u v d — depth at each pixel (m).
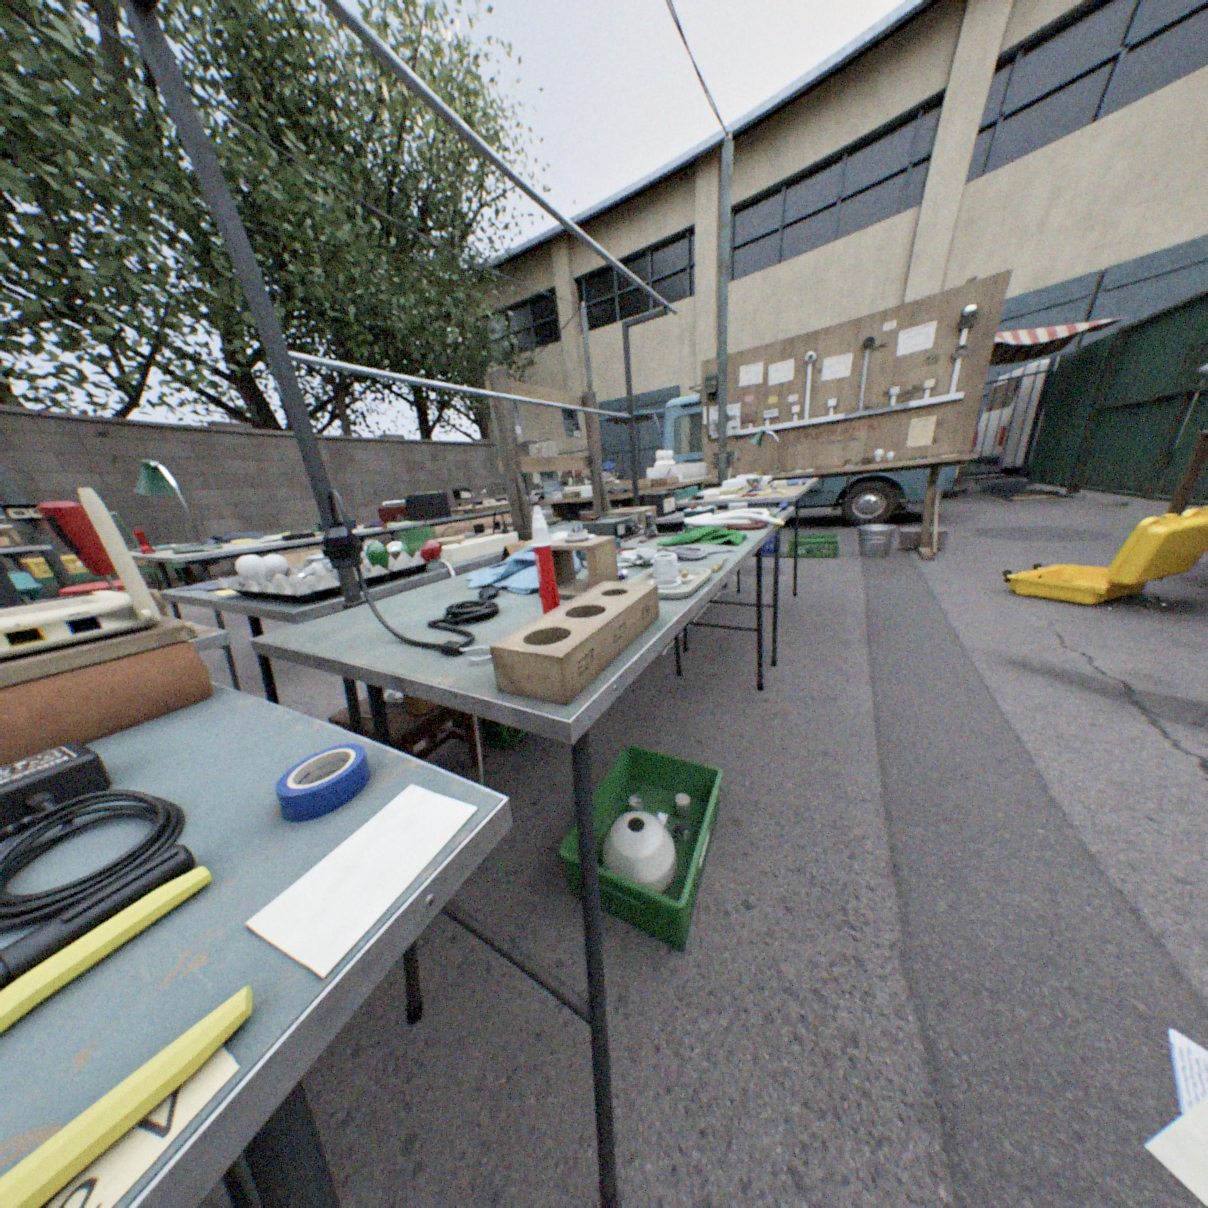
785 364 3.758
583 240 1.002
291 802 0.263
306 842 0.251
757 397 3.934
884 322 3.379
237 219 0.598
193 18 7.224
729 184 2.537
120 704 0.408
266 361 7.688
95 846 0.278
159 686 0.425
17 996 0.196
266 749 0.348
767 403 3.905
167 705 0.430
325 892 0.218
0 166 4.020
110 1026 0.187
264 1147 0.260
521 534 1.284
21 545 2.897
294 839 0.254
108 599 0.423
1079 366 6.002
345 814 0.267
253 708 0.420
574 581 0.707
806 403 3.740
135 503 5.527
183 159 7.097
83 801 0.298
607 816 1.144
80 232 5.565
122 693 0.408
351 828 0.255
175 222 7.239
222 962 0.199
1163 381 4.650
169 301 5.267
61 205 6.252
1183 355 4.448
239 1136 0.164
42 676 0.378
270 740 0.360
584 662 0.360
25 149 5.331
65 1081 0.176
